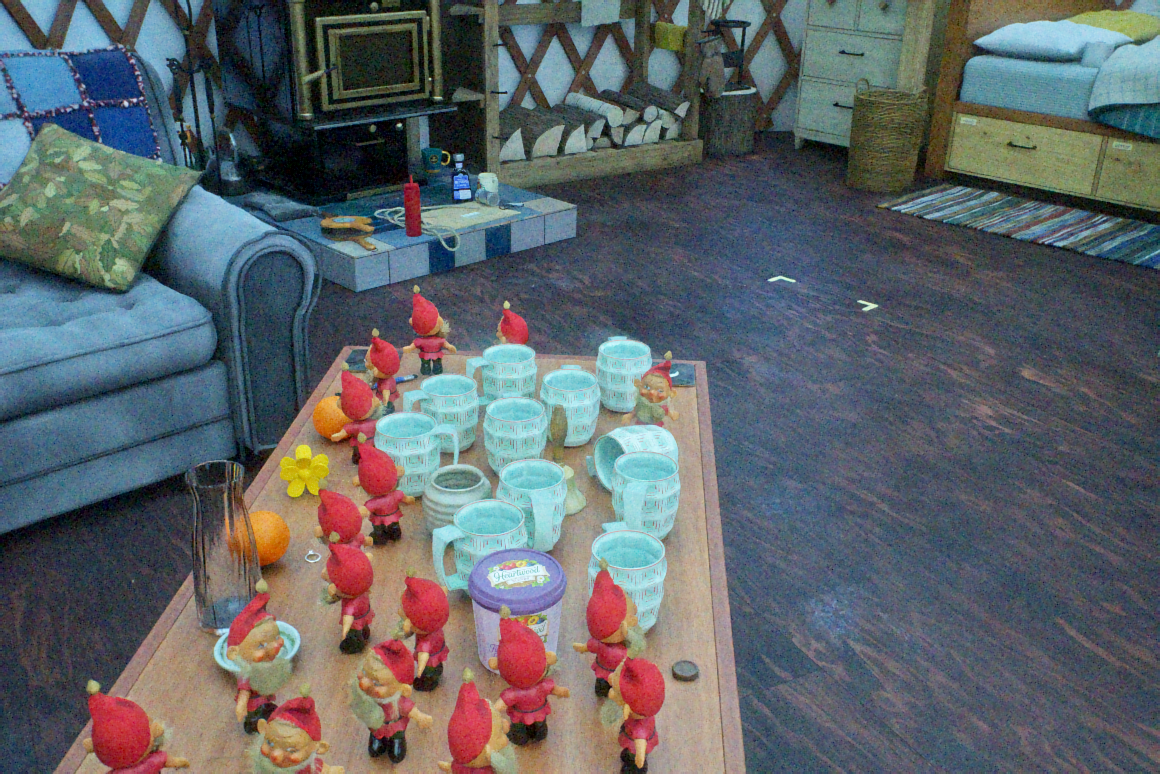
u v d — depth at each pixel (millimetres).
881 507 2504
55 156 2519
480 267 3981
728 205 4812
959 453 2751
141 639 2024
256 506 1654
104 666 1956
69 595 2143
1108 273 4054
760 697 1913
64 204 2423
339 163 4238
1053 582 2251
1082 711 1904
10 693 1890
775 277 3945
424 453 1642
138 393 2332
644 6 5551
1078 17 5451
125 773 1069
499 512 1473
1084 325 3571
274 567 1510
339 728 1230
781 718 1866
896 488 2584
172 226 2535
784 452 2735
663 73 5967
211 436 2481
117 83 2711
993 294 3825
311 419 1919
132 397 2324
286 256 2446
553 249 4192
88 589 2161
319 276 2515
